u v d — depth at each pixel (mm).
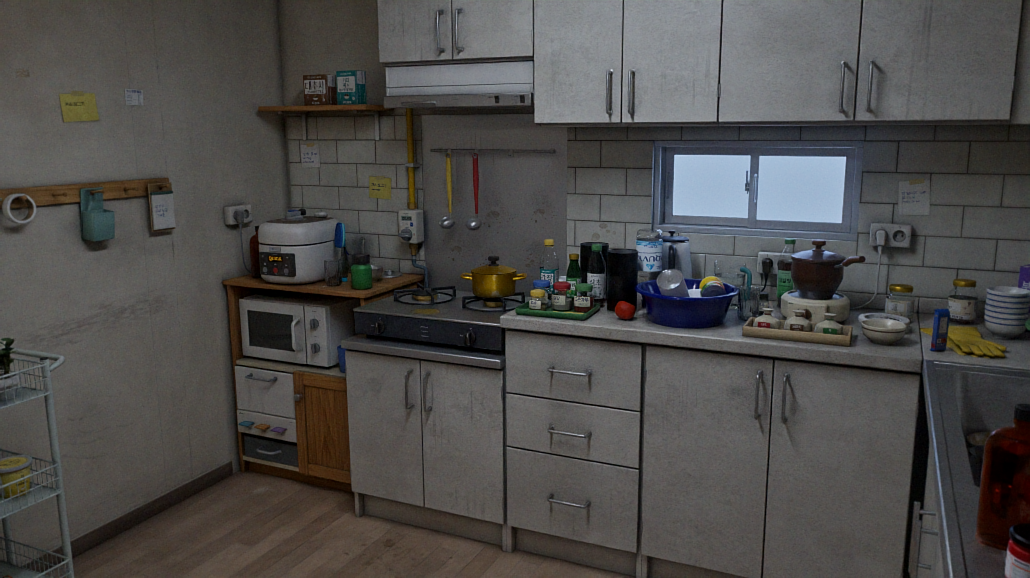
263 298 3329
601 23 2576
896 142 2566
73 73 2642
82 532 2797
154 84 2932
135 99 2862
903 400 2152
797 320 2308
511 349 2624
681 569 2561
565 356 2547
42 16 2533
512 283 2869
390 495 2938
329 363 3206
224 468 3381
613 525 2579
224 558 2758
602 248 2747
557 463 2625
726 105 2458
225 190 3283
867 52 2274
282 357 3287
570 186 3052
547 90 2690
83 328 2743
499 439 2702
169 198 2980
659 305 2430
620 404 2497
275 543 2856
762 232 2814
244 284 3243
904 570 2664
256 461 3402
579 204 3049
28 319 2564
